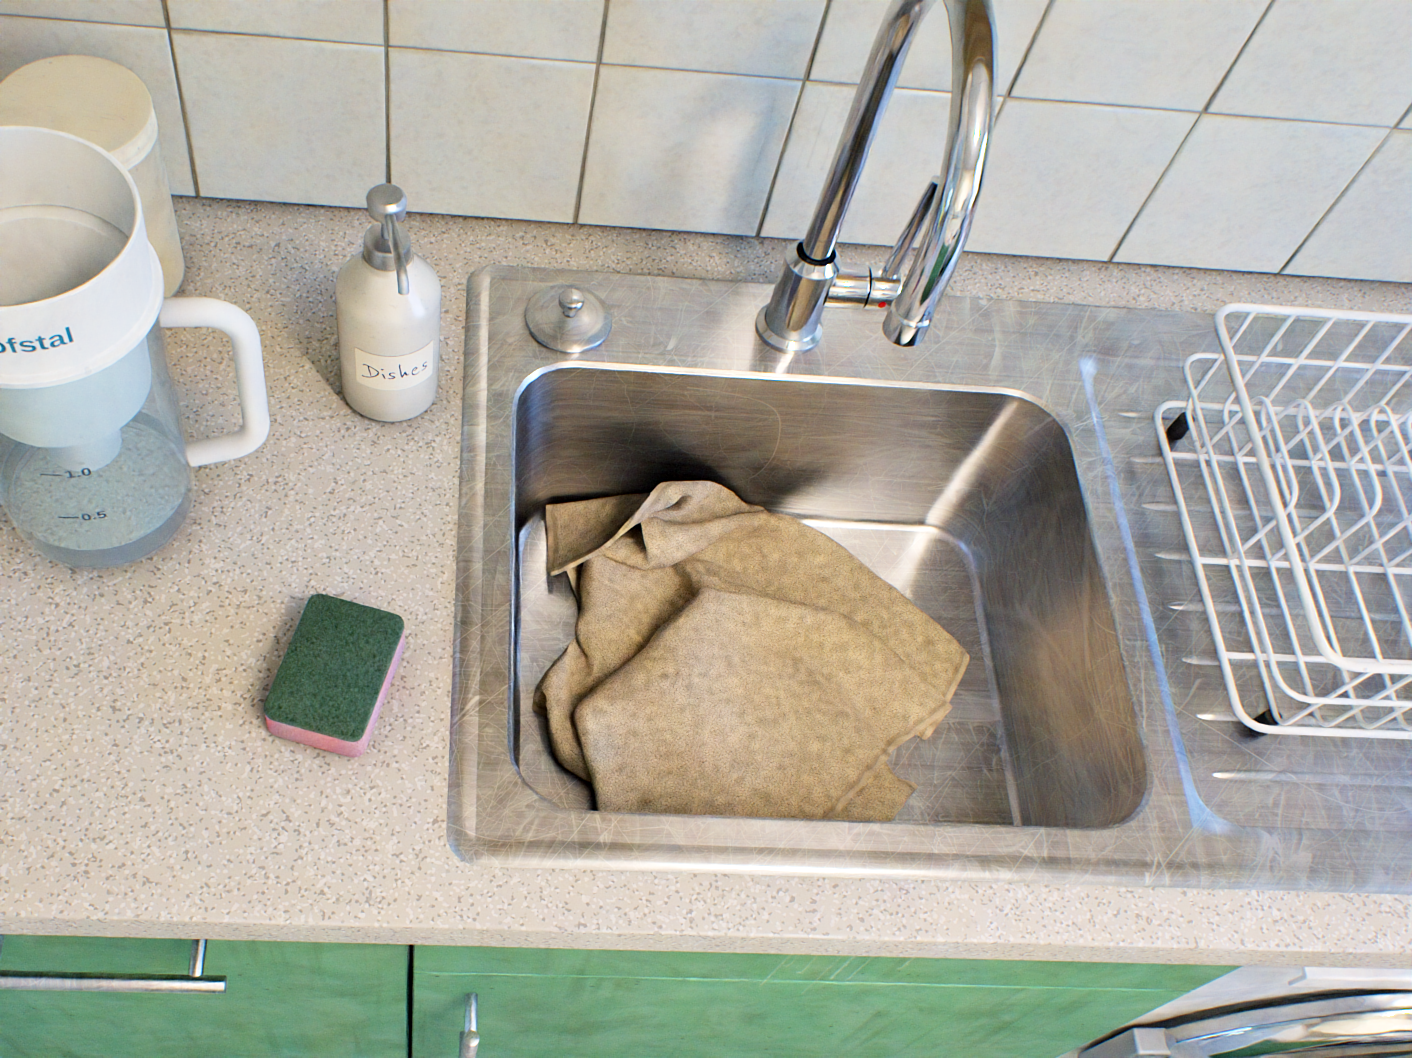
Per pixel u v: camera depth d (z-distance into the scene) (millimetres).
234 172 1037
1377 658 933
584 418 1067
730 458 1109
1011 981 993
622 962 946
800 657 1074
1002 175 1040
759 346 1041
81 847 801
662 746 1012
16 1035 1147
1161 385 1070
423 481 952
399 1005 1055
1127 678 929
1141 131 1004
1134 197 1060
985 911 837
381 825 826
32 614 873
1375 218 1080
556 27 926
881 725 1079
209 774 831
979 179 695
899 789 1039
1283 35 932
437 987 1006
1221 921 849
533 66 953
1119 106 988
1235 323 1100
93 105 889
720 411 1061
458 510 943
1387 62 951
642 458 1108
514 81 964
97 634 870
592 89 974
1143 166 1033
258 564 907
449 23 923
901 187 1051
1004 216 1077
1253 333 1099
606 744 1014
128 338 728
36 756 826
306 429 964
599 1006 1059
